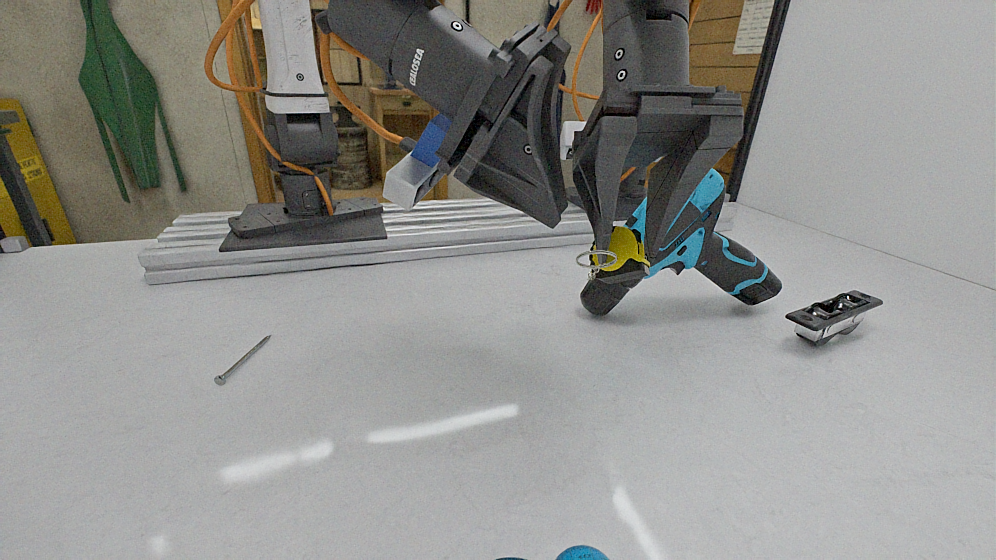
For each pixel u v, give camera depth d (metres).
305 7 0.486
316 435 0.318
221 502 0.267
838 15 0.740
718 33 2.294
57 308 0.466
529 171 0.309
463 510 0.268
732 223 0.786
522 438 0.323
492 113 0.280
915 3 0.641
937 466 0.312
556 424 0.337
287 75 0.503
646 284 0.571
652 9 0.276
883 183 0.704
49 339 0.415
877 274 0.629
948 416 0.360
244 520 0.257
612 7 0.292
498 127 0.275
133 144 1.952
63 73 1.907
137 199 2.187
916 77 0.649
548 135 0.314
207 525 0.254
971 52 0.590
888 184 0.697
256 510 0.263
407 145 0.362
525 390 0.372
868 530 0.265
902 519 0.273
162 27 1.951
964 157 0.608
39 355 0.392
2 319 0.443
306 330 0.444
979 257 0.604
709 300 0.536
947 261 0.638
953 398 0.382
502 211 0.711
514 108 0.280
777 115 0.863
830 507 0.279
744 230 0.794
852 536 0.261
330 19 0.278
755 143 0.916
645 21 0.276
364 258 0.592
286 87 0.506
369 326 0.455
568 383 0.382
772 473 0.301
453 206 0.734
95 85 1.846
